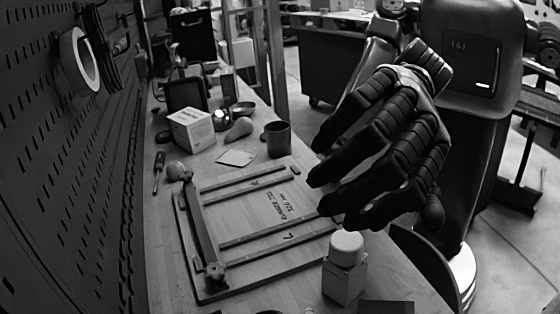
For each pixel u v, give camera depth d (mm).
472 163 1146
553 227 1761
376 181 253
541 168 2230
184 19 1879
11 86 236
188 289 622
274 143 971
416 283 581
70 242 325
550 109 1746
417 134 264
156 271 666
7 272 178
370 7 4276
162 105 1541
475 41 721
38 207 265
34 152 280
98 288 366
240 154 1042
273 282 626
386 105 268
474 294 1371
